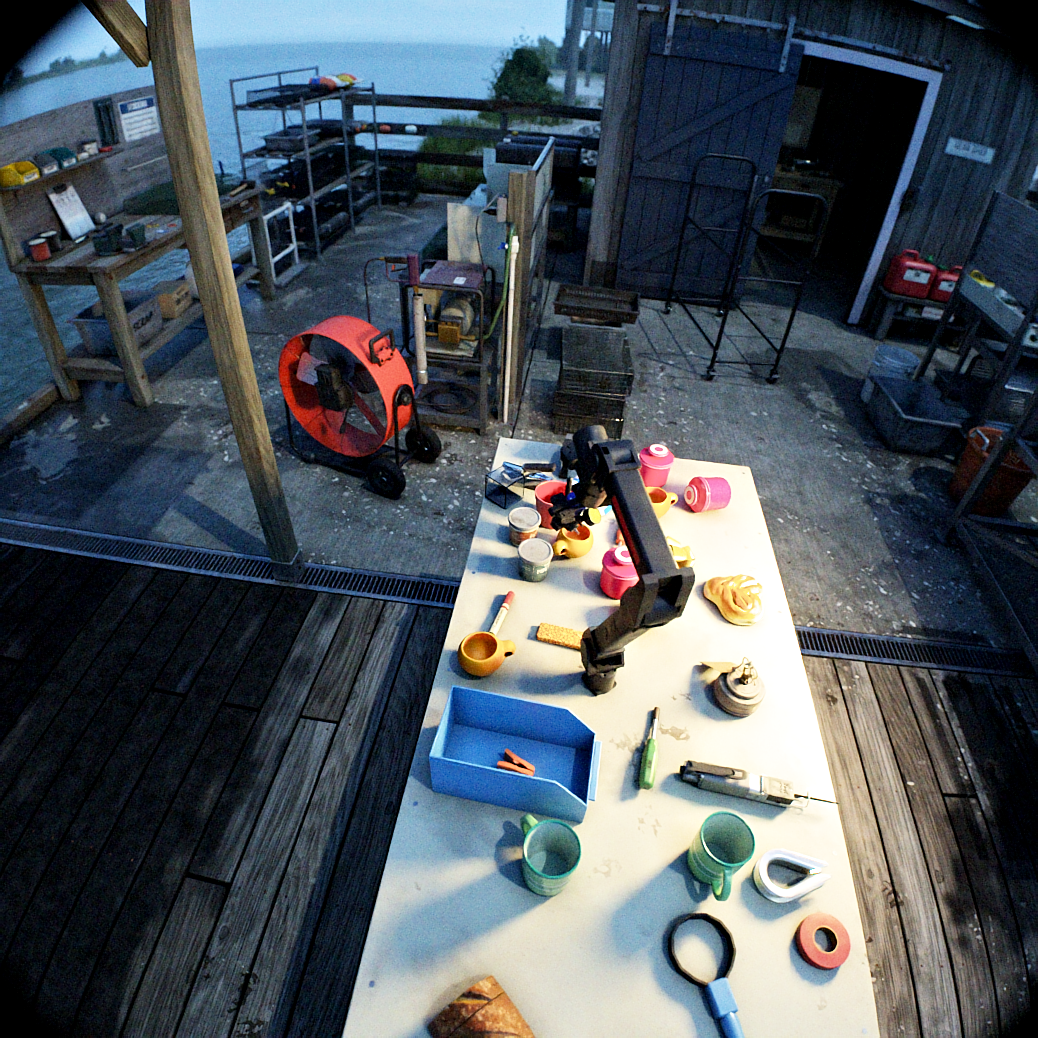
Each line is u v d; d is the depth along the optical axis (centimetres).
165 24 125.5
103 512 279.2
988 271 338.6
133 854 167.6
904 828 189.3
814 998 83.2
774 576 152.3
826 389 425.8
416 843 98.6
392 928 88.4
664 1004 82.6
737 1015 81.5
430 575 263.2
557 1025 80.0
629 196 478.0
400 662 230.4
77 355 346.4
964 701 229.2
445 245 350.8
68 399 352.0
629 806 105.8
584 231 686.4
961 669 241.6
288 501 294.1
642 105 432.7
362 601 249.6
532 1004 81.9
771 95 415.9
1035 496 345.2
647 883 96.0
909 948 160.6
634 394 398.2
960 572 287.6
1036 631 260.0
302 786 189.6
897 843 185.4
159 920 155.0
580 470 114.3
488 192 419.2
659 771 111.2
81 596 239.7
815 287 602.6
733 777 105.5
